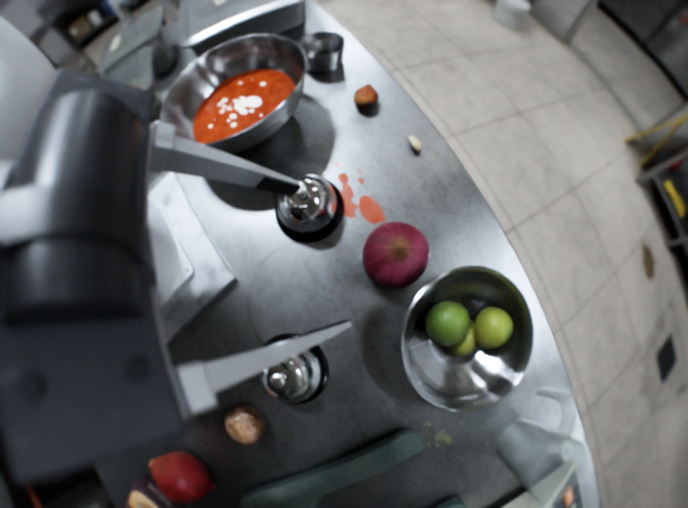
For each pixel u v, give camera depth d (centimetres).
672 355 103.7
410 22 157.5
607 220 124.2
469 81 143.3
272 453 25.9
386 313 29.4
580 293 115.5
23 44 5.5
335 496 24.6
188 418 26.5
